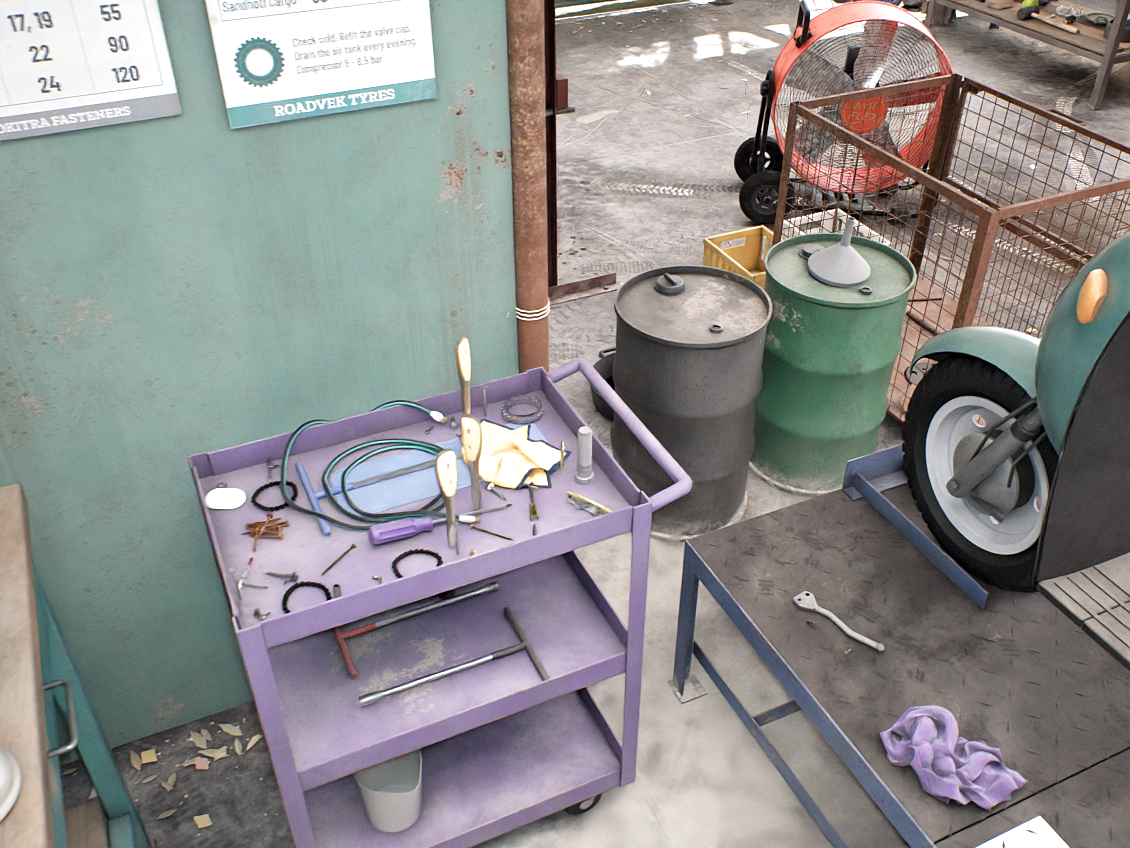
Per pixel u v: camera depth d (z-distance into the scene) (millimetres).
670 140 4730
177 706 2018
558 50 5777
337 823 1871
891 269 2575
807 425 2635
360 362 1771
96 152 1414
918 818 1529
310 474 1664
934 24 6160
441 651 1782
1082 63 5606
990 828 1517
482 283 1789
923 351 1854
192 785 2055
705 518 2586
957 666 1757
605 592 2475
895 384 3030
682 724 2173
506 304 1834
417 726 1658
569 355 3299
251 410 1732
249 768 2087
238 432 1744
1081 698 1704
